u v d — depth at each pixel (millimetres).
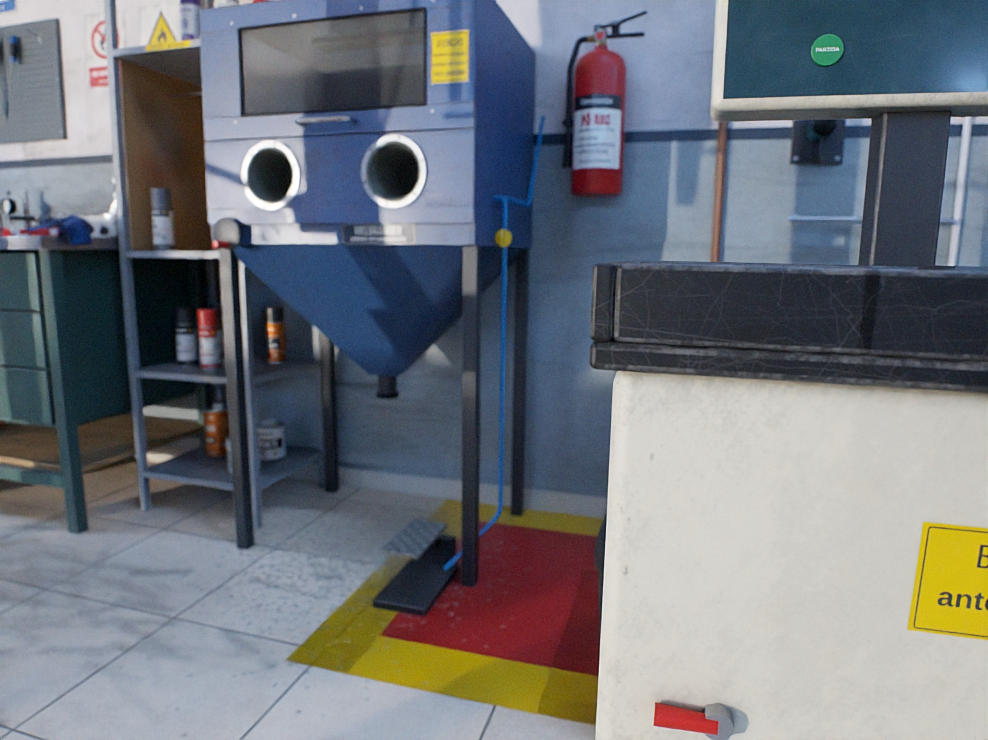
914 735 341
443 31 1466
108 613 1547
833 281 299
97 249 1974
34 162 2627
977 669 327
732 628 360
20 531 1986
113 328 2111
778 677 357
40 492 2315
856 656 343
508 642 1468
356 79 2146
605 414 2132
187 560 1830
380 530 2057
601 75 1805
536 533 2054
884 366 299
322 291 1782
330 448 2350
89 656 1377
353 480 2433
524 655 1420
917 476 321
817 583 343
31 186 2652
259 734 1166
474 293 1581
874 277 294
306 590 1682
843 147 1810
